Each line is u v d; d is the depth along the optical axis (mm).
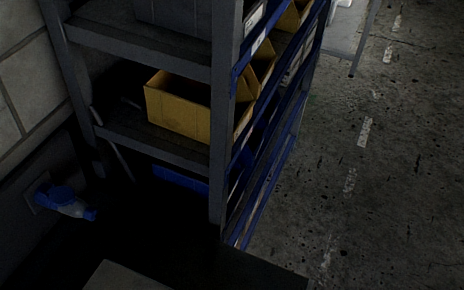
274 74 1227
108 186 1250
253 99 1049
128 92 1146
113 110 1093
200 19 780
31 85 876
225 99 779
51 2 798
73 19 845
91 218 937
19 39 807
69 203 937
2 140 852
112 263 927
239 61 770
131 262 1029
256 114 1102
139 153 1384
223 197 1029
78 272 1007
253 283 1001
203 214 1225
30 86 874
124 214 1124
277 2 923
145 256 1041
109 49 832
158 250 1053
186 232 1092
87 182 1215
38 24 839
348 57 2934
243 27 778
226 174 966
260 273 1019
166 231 1092
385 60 3203
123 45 807
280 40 1353
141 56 807
